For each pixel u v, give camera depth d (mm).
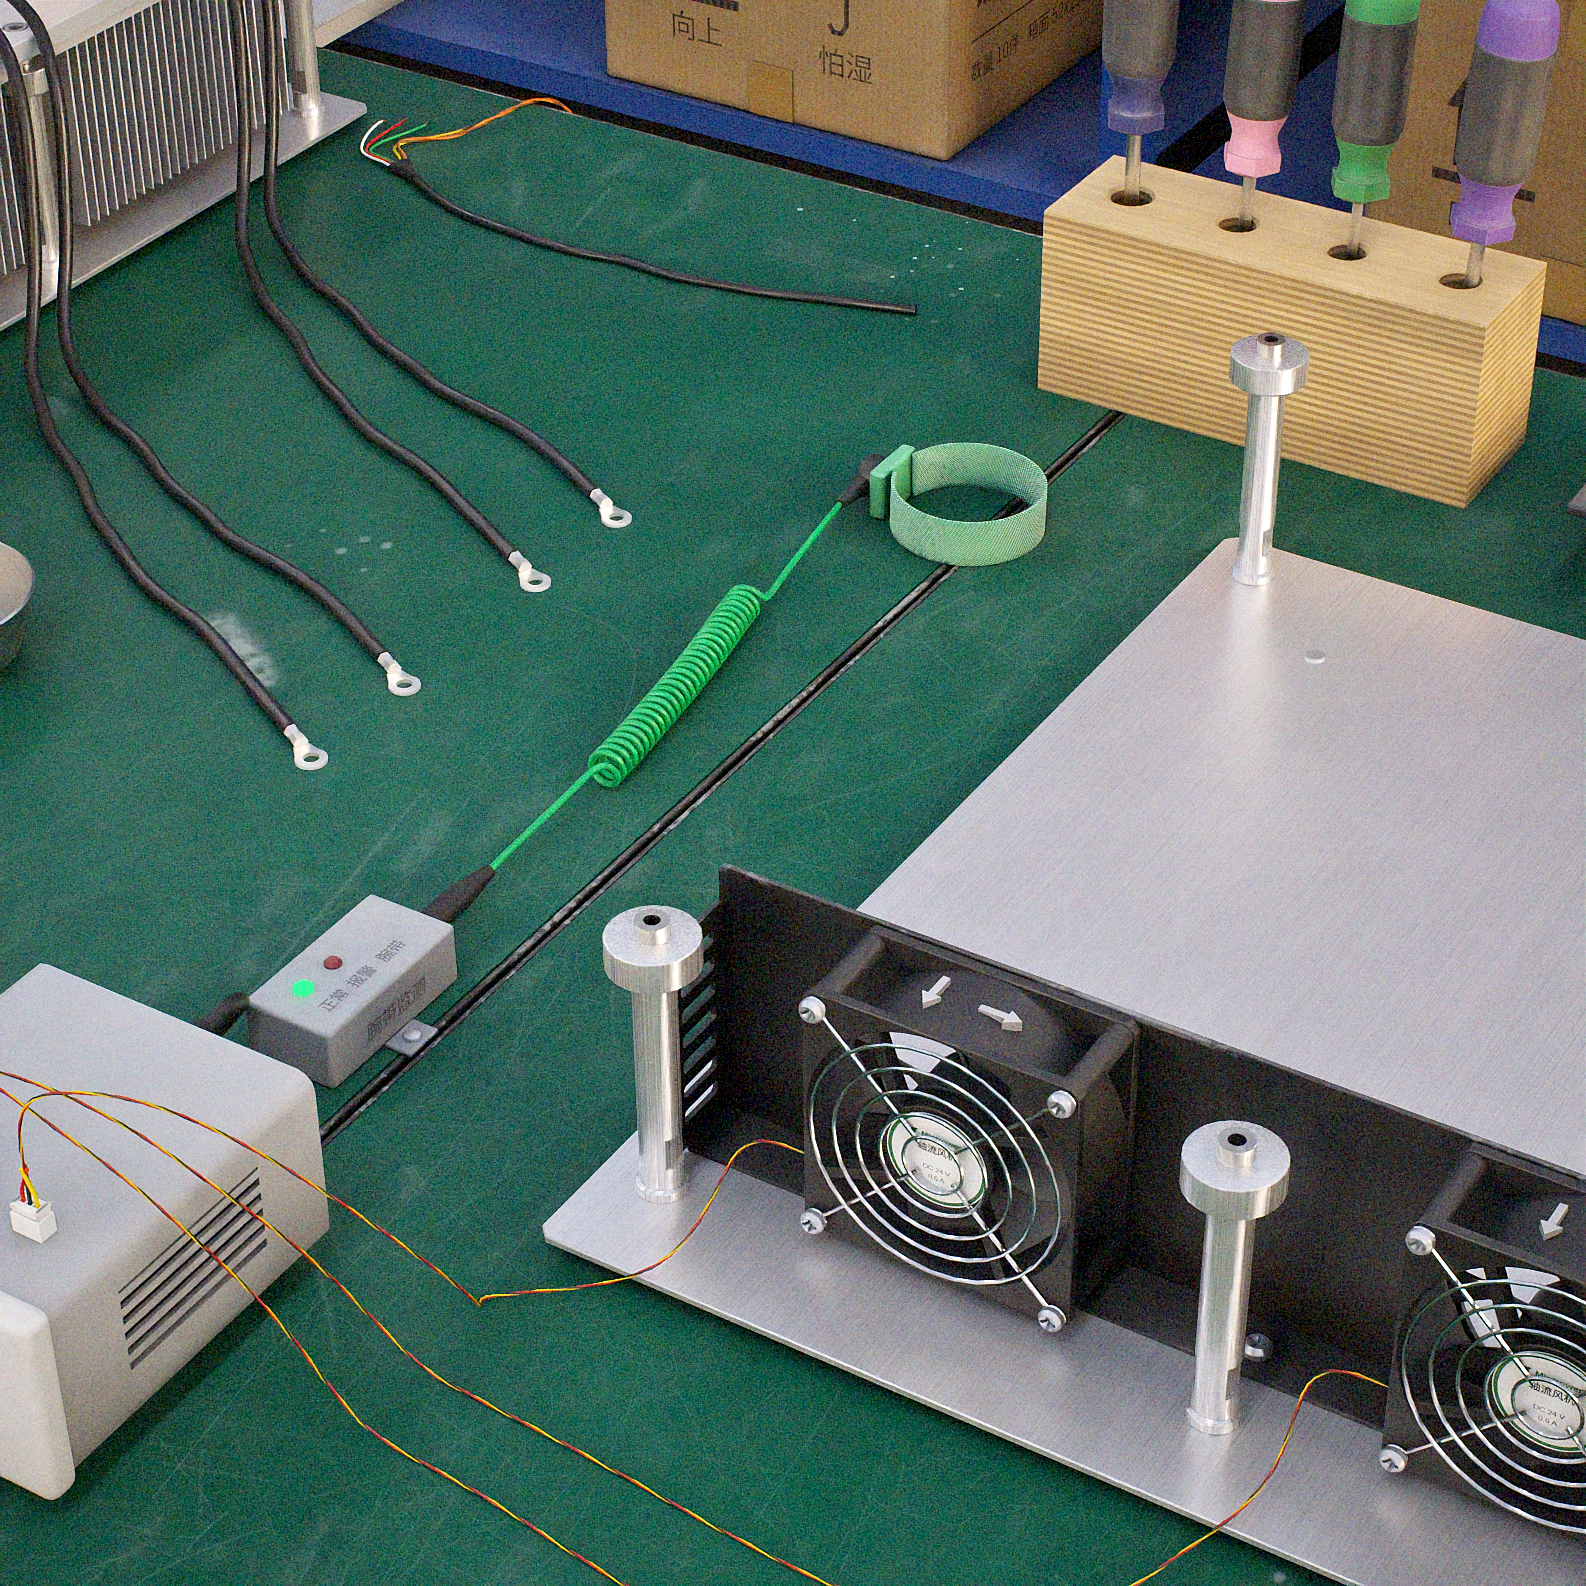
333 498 1492
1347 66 1441
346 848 1290
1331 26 3730
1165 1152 1059
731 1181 1126
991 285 1644
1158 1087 1047
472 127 1775
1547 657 1368
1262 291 1477
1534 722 1332
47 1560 1012
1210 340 1503
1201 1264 1074
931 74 3275
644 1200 1119
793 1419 1055
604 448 1524
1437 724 1332
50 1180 1031
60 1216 1018
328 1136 1161
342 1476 1038
